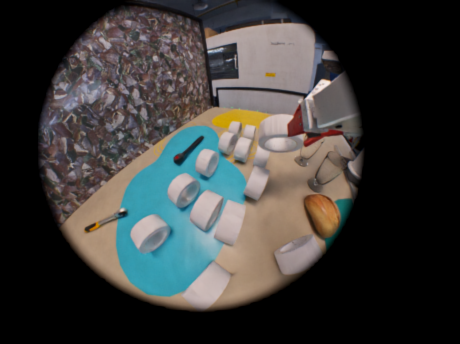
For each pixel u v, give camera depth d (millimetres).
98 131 379
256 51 870
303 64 637
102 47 249
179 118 809
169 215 303
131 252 199
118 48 309
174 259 192
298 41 520
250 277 129
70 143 274
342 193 178
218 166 445
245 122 730
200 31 640
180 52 598
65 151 258
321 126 56
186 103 821
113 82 367
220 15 2394
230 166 432
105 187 430
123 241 225
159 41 451
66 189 264
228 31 952
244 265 157
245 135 471
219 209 278
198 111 978
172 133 783
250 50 901
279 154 425
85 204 338
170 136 749
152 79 528
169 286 130
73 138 283
